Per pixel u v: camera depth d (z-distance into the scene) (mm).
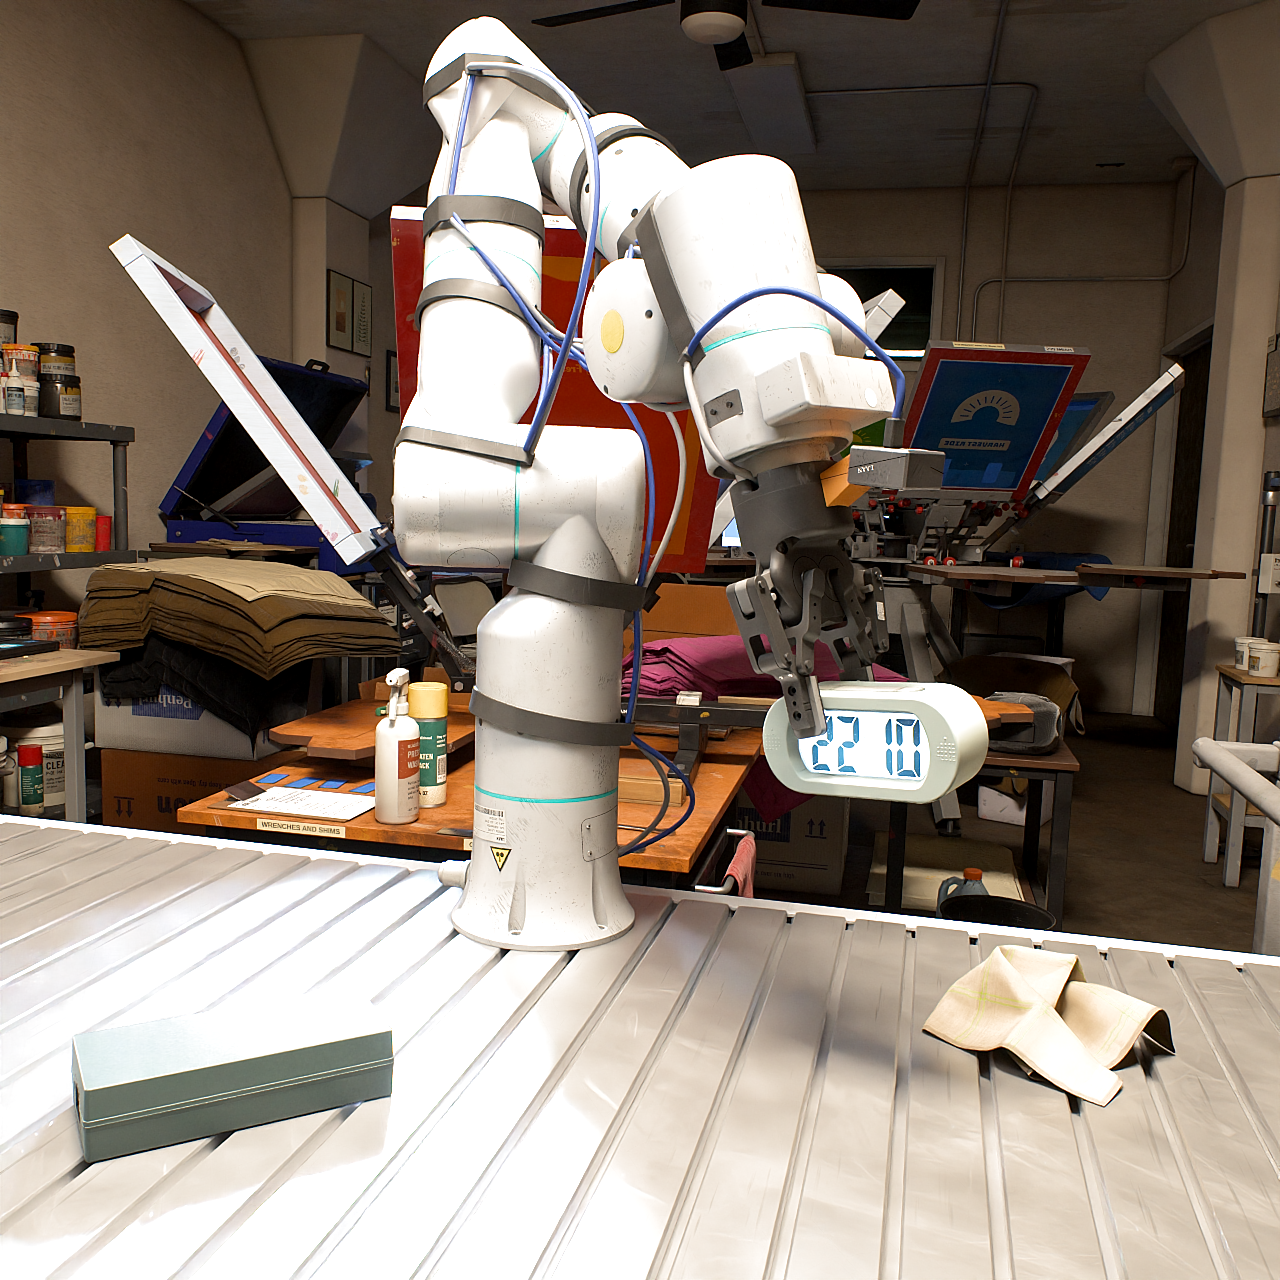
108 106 4180
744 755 2443
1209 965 981
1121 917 3372
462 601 5112
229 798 1952
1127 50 4740
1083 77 5046
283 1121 691
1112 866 3864
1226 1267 597
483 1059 788
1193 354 6382
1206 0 4262
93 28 4082
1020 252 6768
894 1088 757
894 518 6599
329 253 5465
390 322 6525
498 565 981
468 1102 719
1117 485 6790
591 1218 607
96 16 4093
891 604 4536
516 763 966
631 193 984
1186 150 5994
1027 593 4882
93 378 4184
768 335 741
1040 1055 775
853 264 6960
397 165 5702
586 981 906
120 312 4306
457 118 1018
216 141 4828
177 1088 658
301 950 949
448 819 1885
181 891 1078
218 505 4630
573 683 959
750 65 4912
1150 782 5118
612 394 861
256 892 1099
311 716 2345
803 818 3042
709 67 5073
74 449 4110
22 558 3246
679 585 3756
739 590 731
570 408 1815
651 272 795
